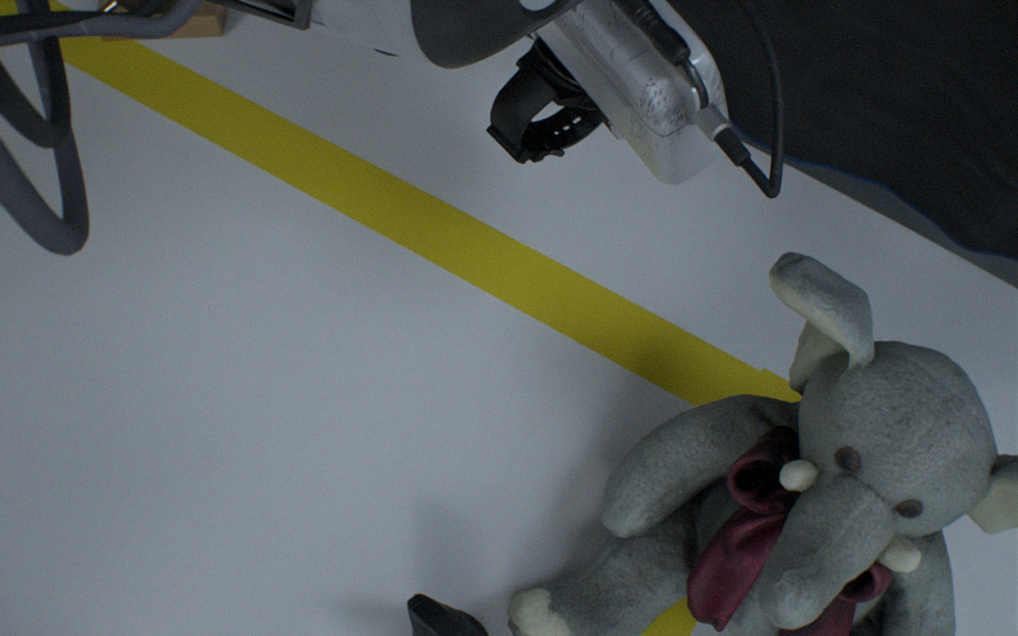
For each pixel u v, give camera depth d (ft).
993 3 1.823
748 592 1.858
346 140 2.522
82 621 2.094
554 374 2.287
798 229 2.408
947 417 1.573
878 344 1.677
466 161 2.492
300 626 2.090
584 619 1.937
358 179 2.479
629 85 1.565
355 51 2.622
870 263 2.371
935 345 2.291
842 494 1.614
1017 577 2.083
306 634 2.083
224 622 2.094
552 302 2.350
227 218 2.449
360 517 2.176
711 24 2.301
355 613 2.099
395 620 2.093
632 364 2.291
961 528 2.130
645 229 2.415
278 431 2.250
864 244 2.390
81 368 2.313
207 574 2.133
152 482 2.210
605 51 1.575
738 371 2.279
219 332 2.340
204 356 2.319
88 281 2.396
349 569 2.134
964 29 1.919
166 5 2.685
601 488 2.189
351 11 1.116
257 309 2.359
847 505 1.605
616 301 2.348
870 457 1.587
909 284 2.349
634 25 1.545
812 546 1.585
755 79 2.332
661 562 1.979
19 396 2.289
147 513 2.184
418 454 2.225
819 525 1.609
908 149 2.288
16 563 2.142
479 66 2.596
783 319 2.324
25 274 2.407
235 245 2.422
